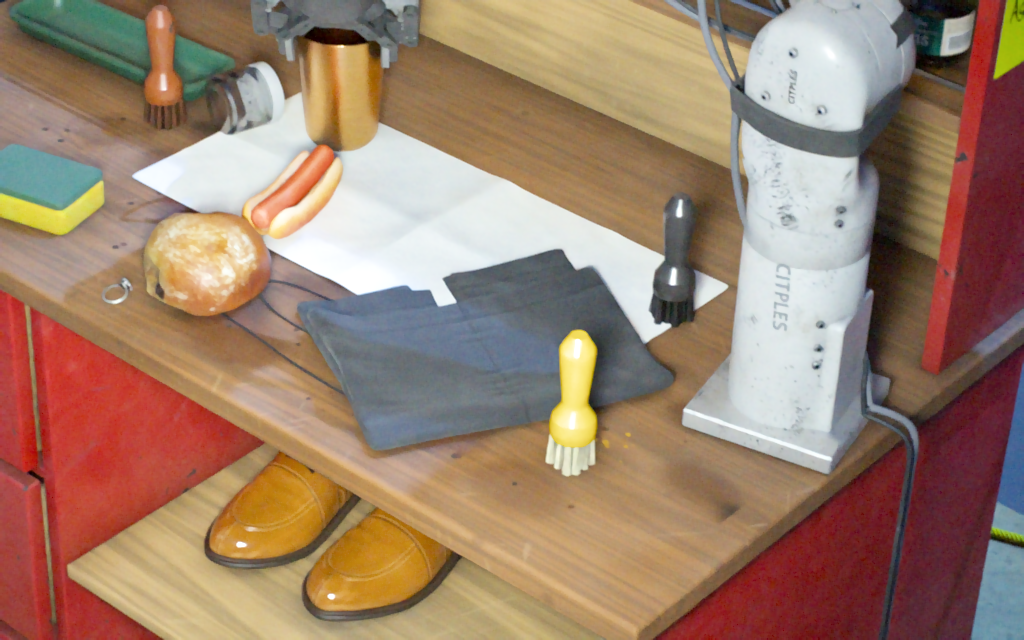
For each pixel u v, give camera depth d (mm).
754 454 1840
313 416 1859
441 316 1962
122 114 2223
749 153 1745
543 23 2258
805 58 1670
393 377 1885
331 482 2235
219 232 1952
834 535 1900
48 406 2099
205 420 2274
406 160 2173
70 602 2226
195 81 2272
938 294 1897
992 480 2117
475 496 1786
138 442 2211
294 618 2152
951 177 1843
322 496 2229
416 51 2343
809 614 1924
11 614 2258
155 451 2235
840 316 1791
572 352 1759
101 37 2336
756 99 1716
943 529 2074
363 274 2016
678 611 1711
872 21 1688
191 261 1937
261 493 2224
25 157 2093
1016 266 1968
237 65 2307
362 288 2001
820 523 1870
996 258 1930
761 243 1770
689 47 2154
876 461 1906
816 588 1914
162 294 1956
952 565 2124
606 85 2239
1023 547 2967
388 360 1904
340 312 1964
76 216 2059
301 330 1952
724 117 2162
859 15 1686
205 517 2262
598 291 1986
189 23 2372
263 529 2196
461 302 1978
